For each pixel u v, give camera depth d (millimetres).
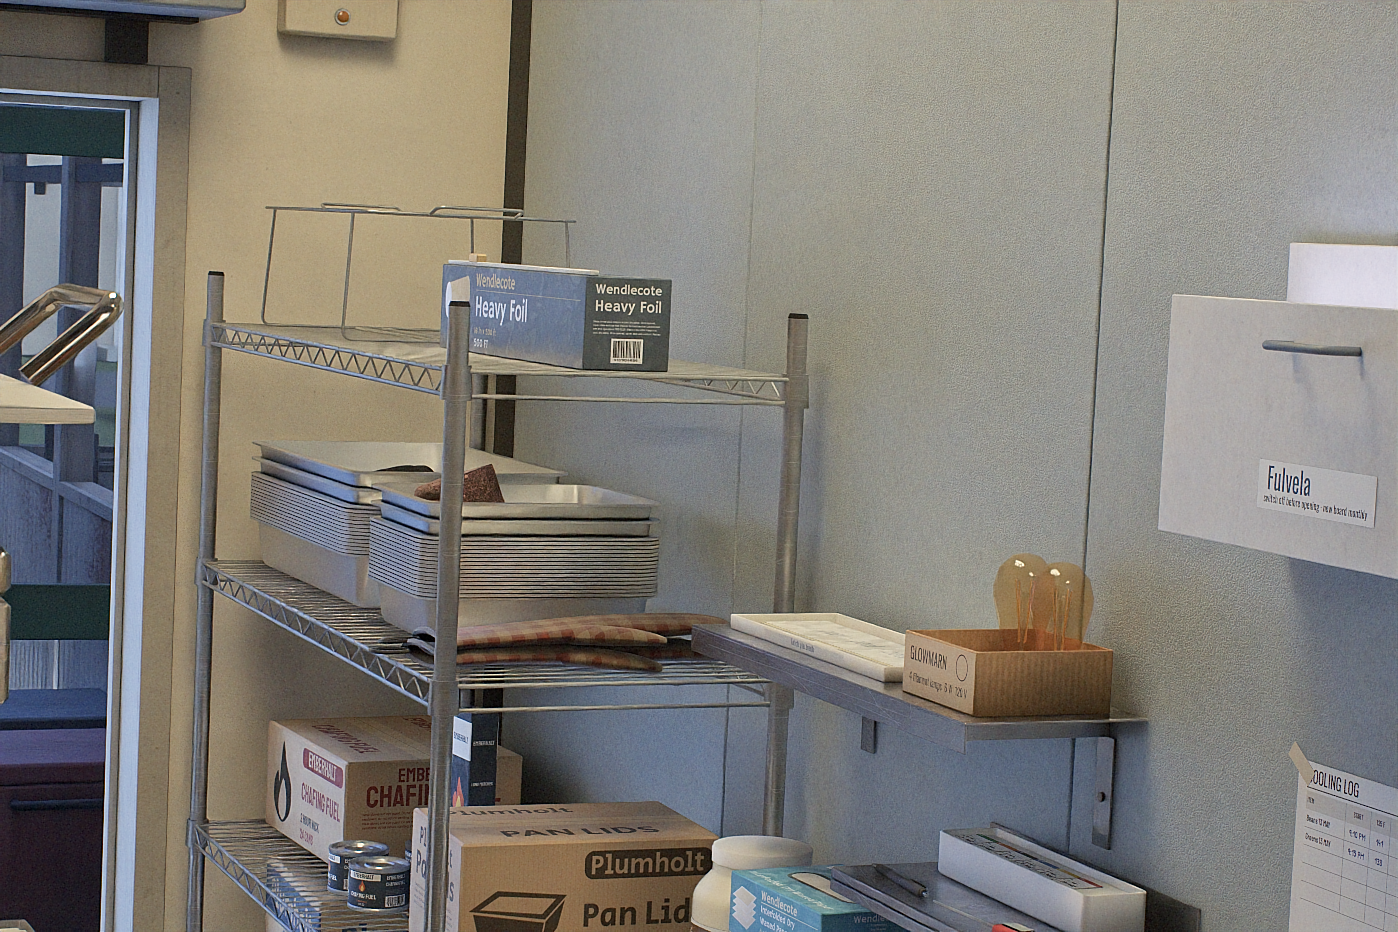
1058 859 2873
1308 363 2318
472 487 3628
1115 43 2850
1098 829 2849
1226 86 2663
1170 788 2737
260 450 4464
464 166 4550
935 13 3195
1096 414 2869
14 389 1065
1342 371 2276
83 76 4293
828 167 3442
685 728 3826
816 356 3467
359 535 3871
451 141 4538
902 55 3268
